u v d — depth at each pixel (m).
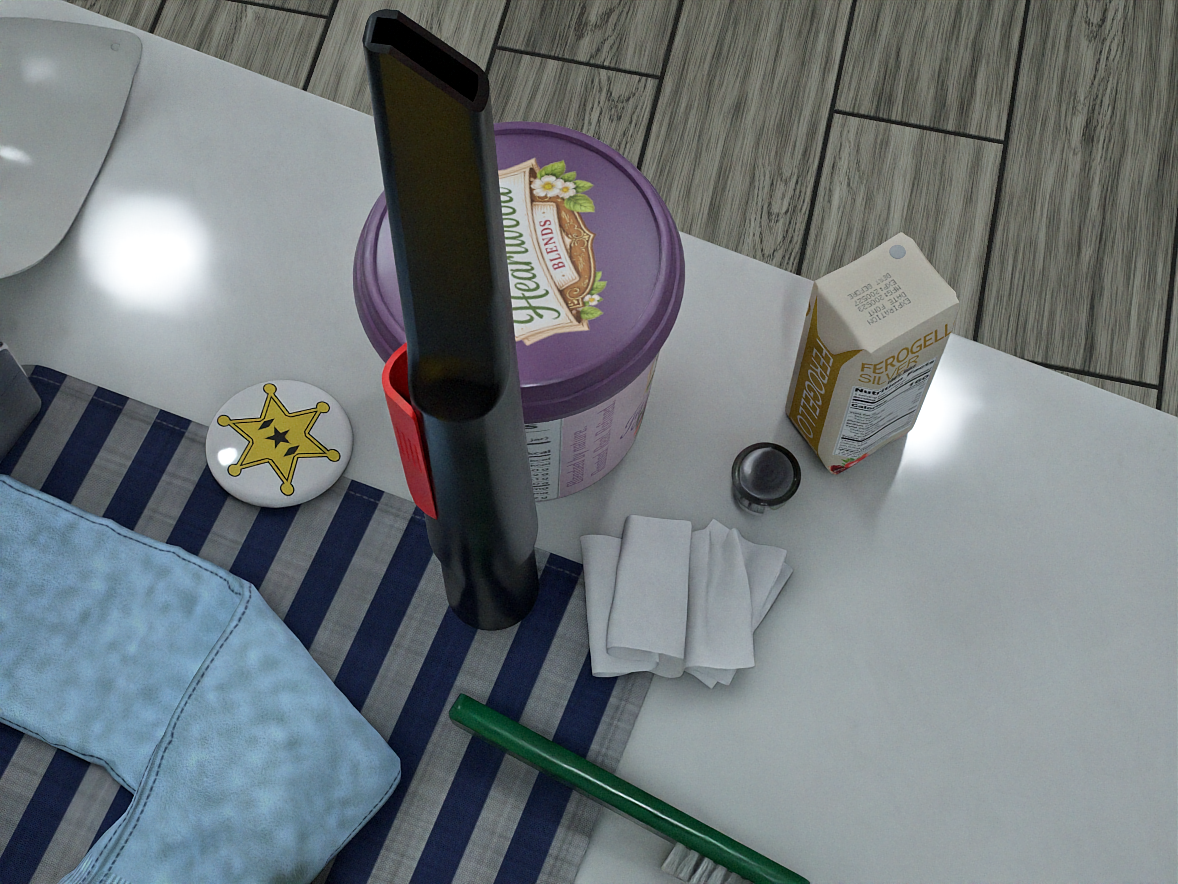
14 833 0.630
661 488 0.687
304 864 0.606
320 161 0.750
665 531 0.669
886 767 0.641
